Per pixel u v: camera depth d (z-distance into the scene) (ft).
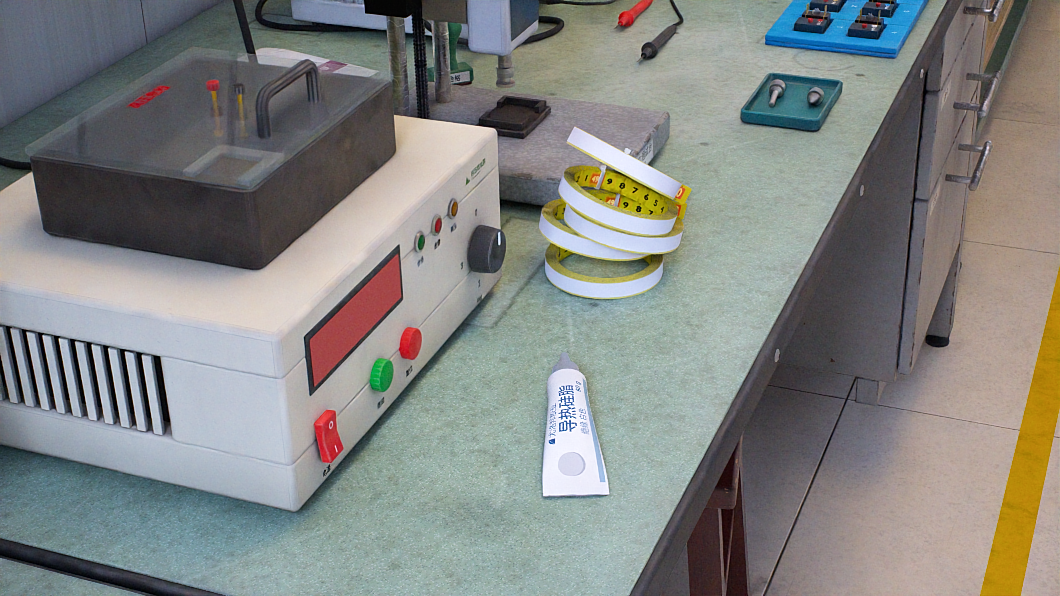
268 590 2.823
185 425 2.960
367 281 3.073
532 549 2.908
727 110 4.712
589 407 3.221
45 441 3.123
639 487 3.069
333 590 2.819
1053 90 11.648
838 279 6.952
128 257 3.058
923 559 6.947
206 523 3.000
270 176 2.972
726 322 3.616
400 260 3.198
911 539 7.071
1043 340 8.542
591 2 5.349
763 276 3.804
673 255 3.910
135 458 3.050
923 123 6.500
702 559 5.198
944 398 8.070
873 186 6.696
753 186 4.246
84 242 3.118
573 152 4.191
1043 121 11.150
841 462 7.600
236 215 2.946
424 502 3.042
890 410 7.984
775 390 8.172
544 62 5.097
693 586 5.243
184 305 2.886
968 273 9.225
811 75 4.944
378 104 3.336
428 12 4.157
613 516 2.990
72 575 2.885
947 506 7.277
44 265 3.036
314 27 5.390
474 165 3.482
